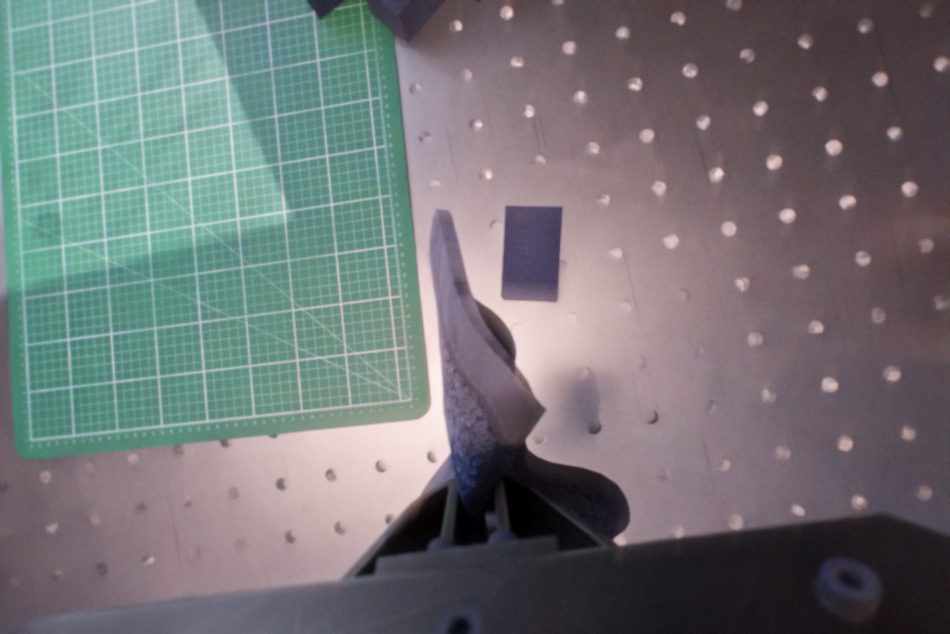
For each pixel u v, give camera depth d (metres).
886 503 0.393
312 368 0.454
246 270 0.466
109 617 0.051
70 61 0.501
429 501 0.110
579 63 0.441
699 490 0.410
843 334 0.403
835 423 0.401
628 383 0.422
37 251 0.494
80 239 0.489
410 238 0.449
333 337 0.453
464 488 0.106
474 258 0.443
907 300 0.399
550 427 0.428
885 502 0.393
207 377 0.466
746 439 0.408
